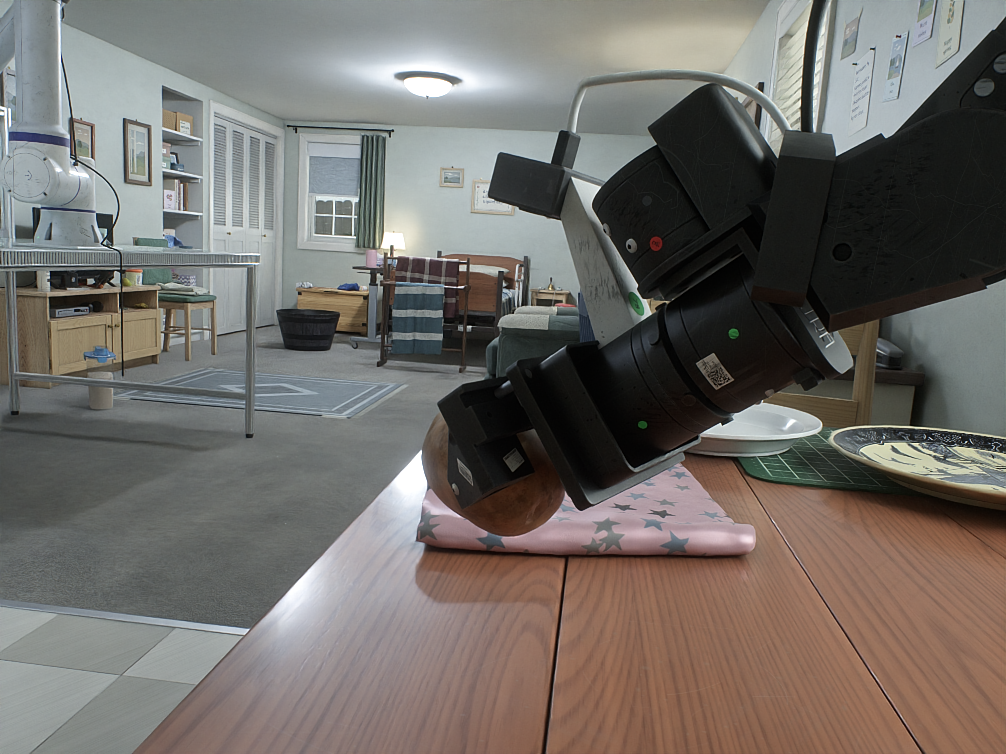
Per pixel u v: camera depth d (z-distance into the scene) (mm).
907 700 380
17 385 3967
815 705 371
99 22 5050
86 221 2565
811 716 362
